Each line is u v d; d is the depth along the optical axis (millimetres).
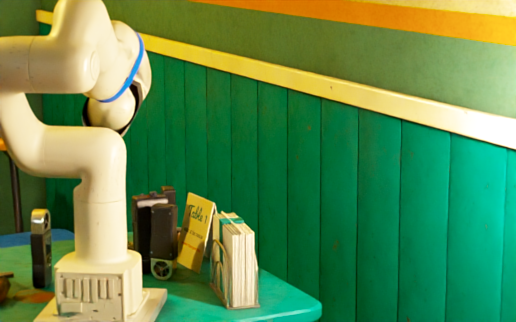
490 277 1794
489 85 1771
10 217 4358
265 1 2481
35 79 1588
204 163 2861
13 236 3346
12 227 4368
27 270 2070
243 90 2603
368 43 2096
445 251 1904
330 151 2244
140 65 1815
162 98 3101
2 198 4332
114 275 1727
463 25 1820
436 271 1934
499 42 1739
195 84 2870
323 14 2245
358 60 2135
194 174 2930
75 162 1739
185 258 2093
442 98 1892
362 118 2118
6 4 4210
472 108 1817
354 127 2148
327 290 2307
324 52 2254
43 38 1601
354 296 2205
